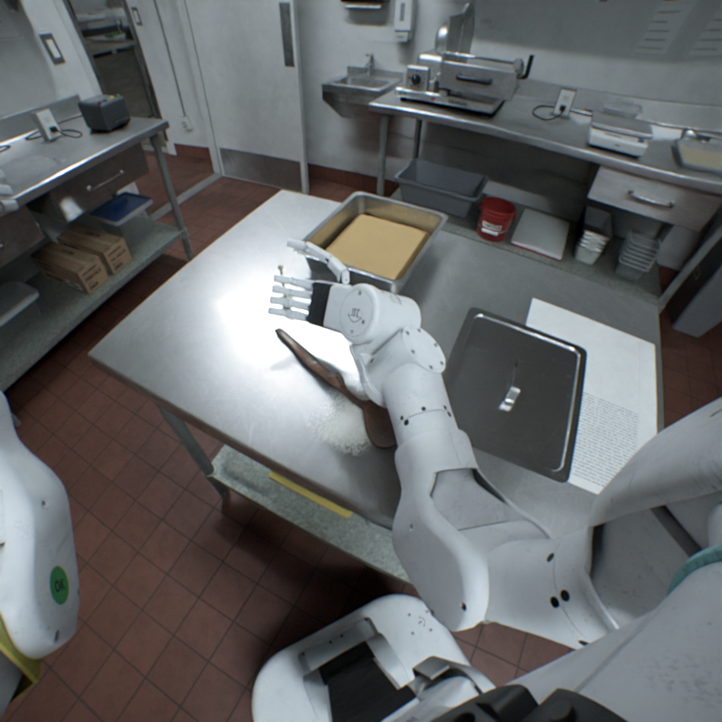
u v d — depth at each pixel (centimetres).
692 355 190.0
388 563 109.7
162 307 83.8
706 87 159.3
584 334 77.4
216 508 145.1
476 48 191.0
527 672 107.6
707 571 9.2
